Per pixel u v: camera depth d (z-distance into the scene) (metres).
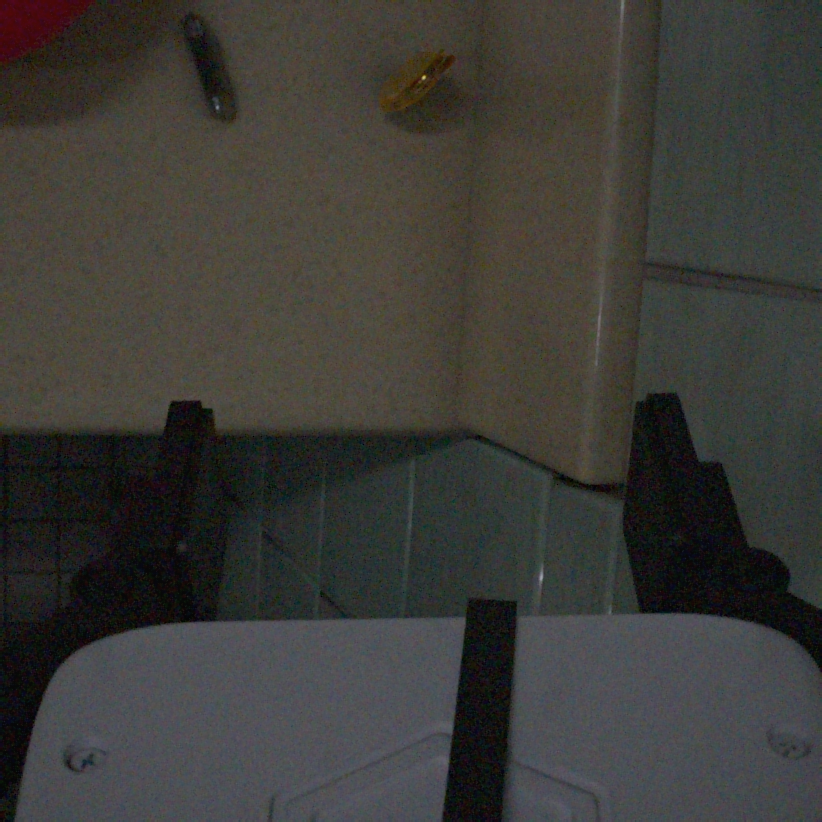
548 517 0.389
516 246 0.380
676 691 0.151
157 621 0.182
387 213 0.405
